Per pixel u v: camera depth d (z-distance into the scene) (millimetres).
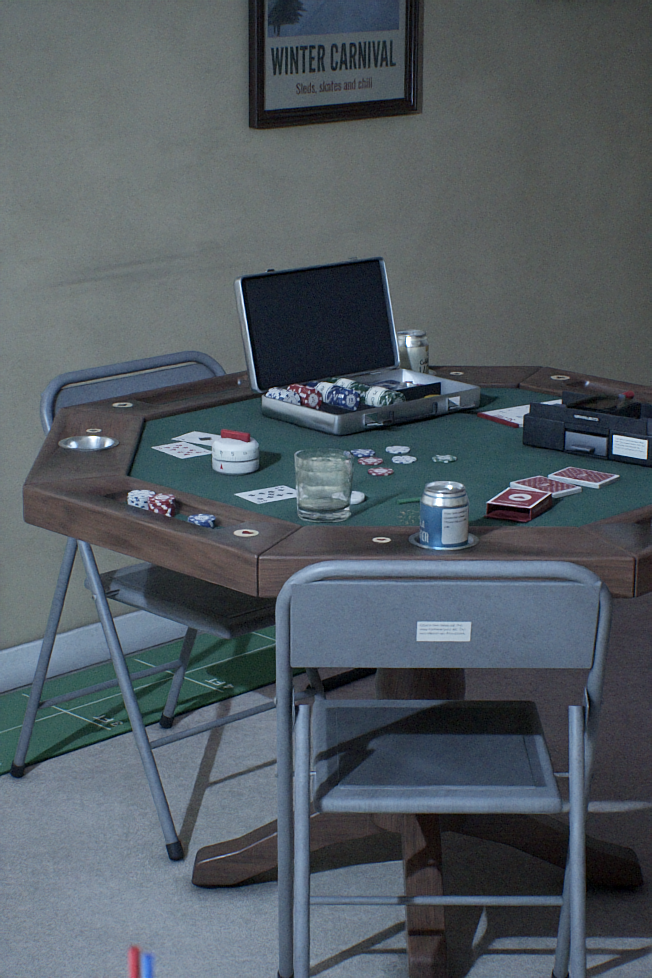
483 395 3946
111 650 3861
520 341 5656
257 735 4414
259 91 4822
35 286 4510
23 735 4150
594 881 3727
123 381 4022
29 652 4666
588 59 5635
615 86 5734
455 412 3818
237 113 4815
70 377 3933
